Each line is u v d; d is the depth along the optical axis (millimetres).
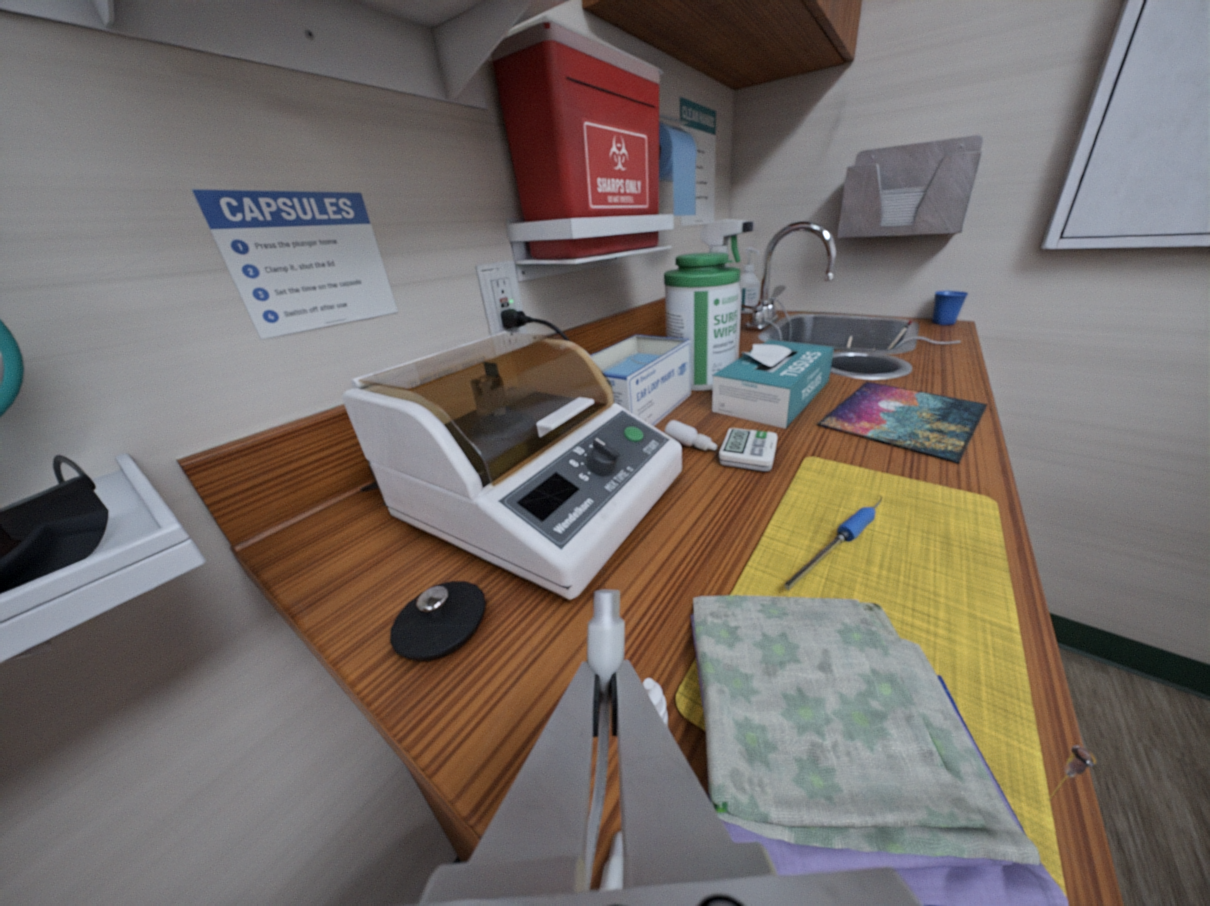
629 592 332
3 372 264
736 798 188
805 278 1205
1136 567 1041
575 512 337
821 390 684
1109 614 1112
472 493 322
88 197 311
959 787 198
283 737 498
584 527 329
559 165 540
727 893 60
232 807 468
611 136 596
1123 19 717
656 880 70
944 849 175
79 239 311
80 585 225
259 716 472
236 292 388
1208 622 1005
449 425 445
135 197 329
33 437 311
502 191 599
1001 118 872
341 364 472
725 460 488
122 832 395
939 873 175
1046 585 1169
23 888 351
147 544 242
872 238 1078
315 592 353
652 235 739
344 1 408
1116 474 992
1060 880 177
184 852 439
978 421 548
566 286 743
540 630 306
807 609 300
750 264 1243
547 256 617
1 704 323
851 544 362
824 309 1210
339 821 580
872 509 383
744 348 931
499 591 341
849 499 418
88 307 321
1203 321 828
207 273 370
